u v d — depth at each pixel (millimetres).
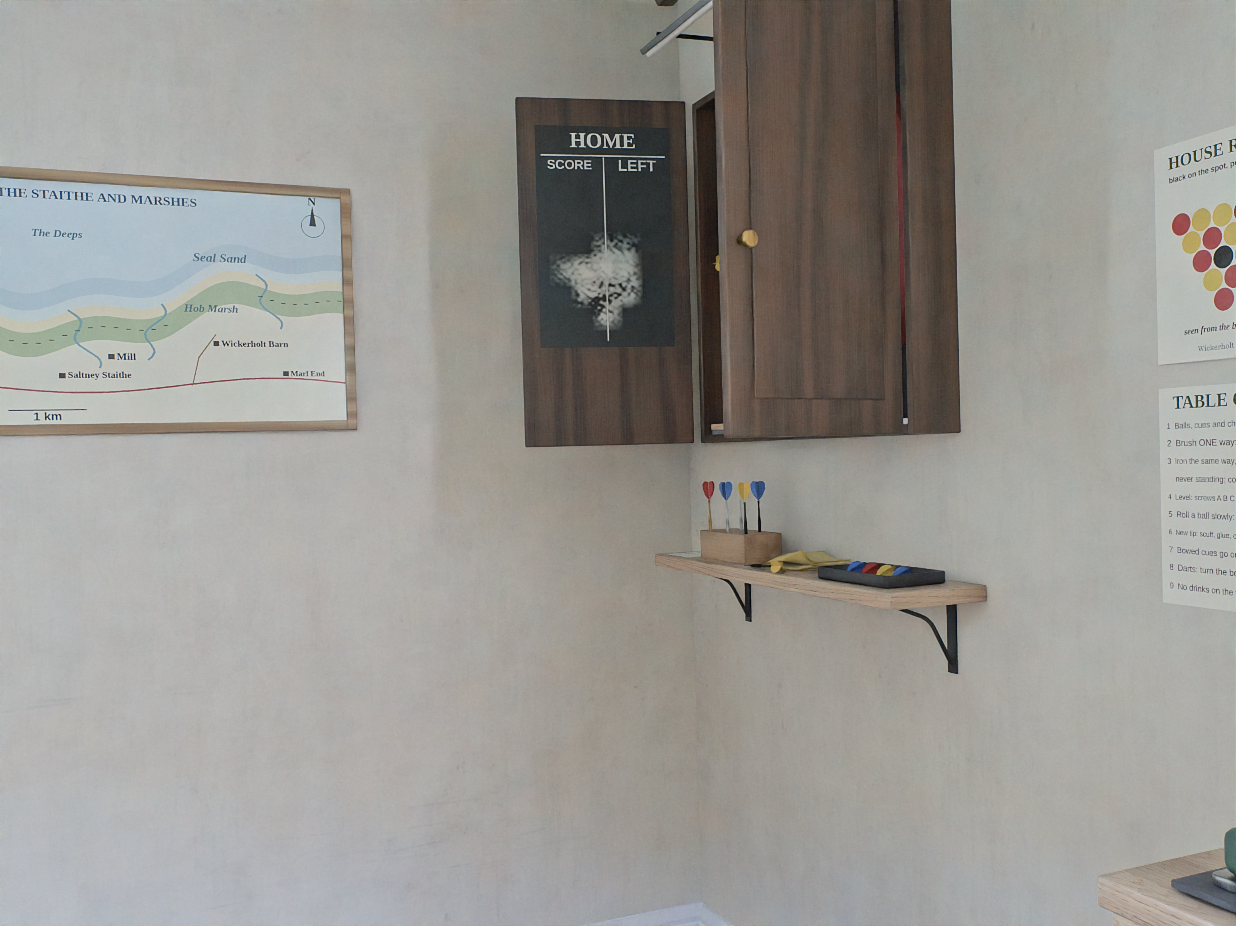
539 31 2747
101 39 2368
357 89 2576
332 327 2547
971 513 1934
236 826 2480
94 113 2364
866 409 1848
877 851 2214
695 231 2624
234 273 2464
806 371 1761
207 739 2456
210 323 2445
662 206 2589
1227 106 1461
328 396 2544
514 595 2728
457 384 2670
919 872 2095
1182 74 1521
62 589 2344
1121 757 1653
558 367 2552
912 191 1908
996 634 1886
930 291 1923
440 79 2652
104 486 2374
